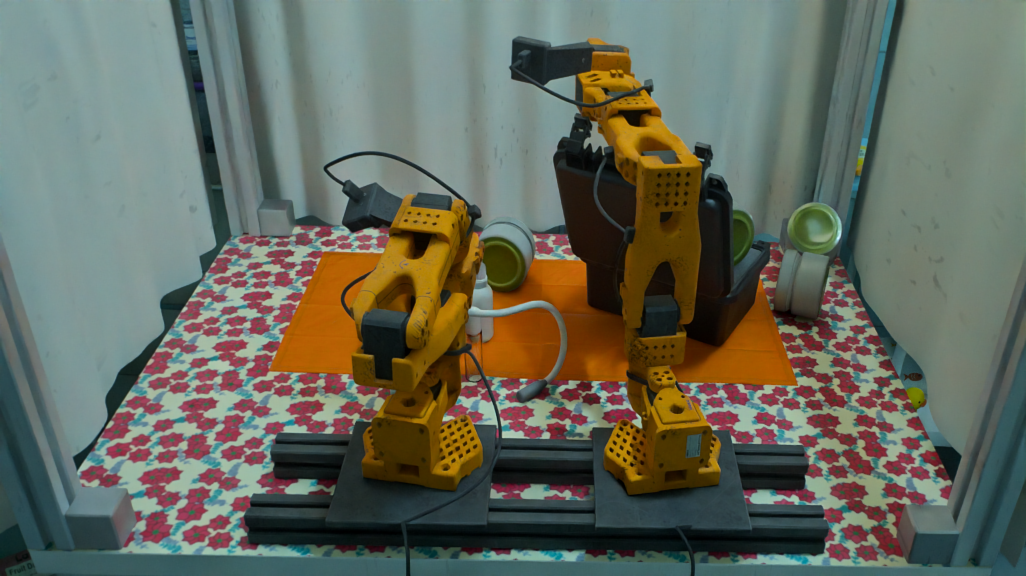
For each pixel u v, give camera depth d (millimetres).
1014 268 846
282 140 1253
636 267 793
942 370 983
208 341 1055
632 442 854
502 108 1237
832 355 1098
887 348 2106
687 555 821
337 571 808
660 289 1088
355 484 817
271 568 804
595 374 1040
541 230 1322
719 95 1239
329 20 1168
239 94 1172
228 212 1246
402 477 816
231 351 1041
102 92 918
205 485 862
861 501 891
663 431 781
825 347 1112
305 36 1174
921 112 1042
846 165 1235
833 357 1095
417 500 804
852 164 1234
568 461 872
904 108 1083
